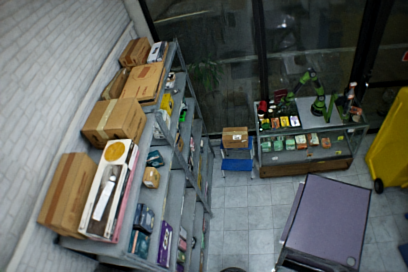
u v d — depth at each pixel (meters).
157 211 1.447
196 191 2.288
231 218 2.819
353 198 1.608
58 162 1.147
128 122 1.272
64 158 1.138
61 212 0.920
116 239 0.990
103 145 1.368
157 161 1.611
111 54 1.757
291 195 2.814
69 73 1.308
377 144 2.435
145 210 1.318
